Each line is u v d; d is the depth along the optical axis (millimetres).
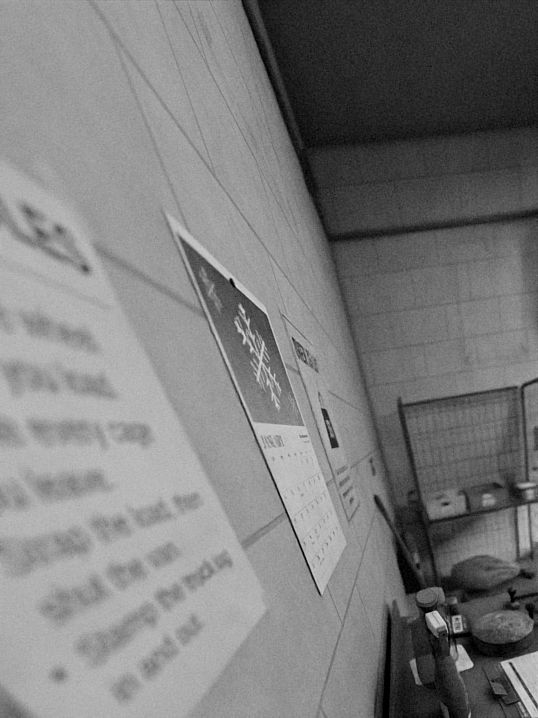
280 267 724
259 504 376
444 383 2651
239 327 428
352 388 1665
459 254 2321
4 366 151
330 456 798
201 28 547
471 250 2323
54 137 209
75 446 176
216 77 569
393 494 2962
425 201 2176
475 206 2228
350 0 1357
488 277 2405
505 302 2487
